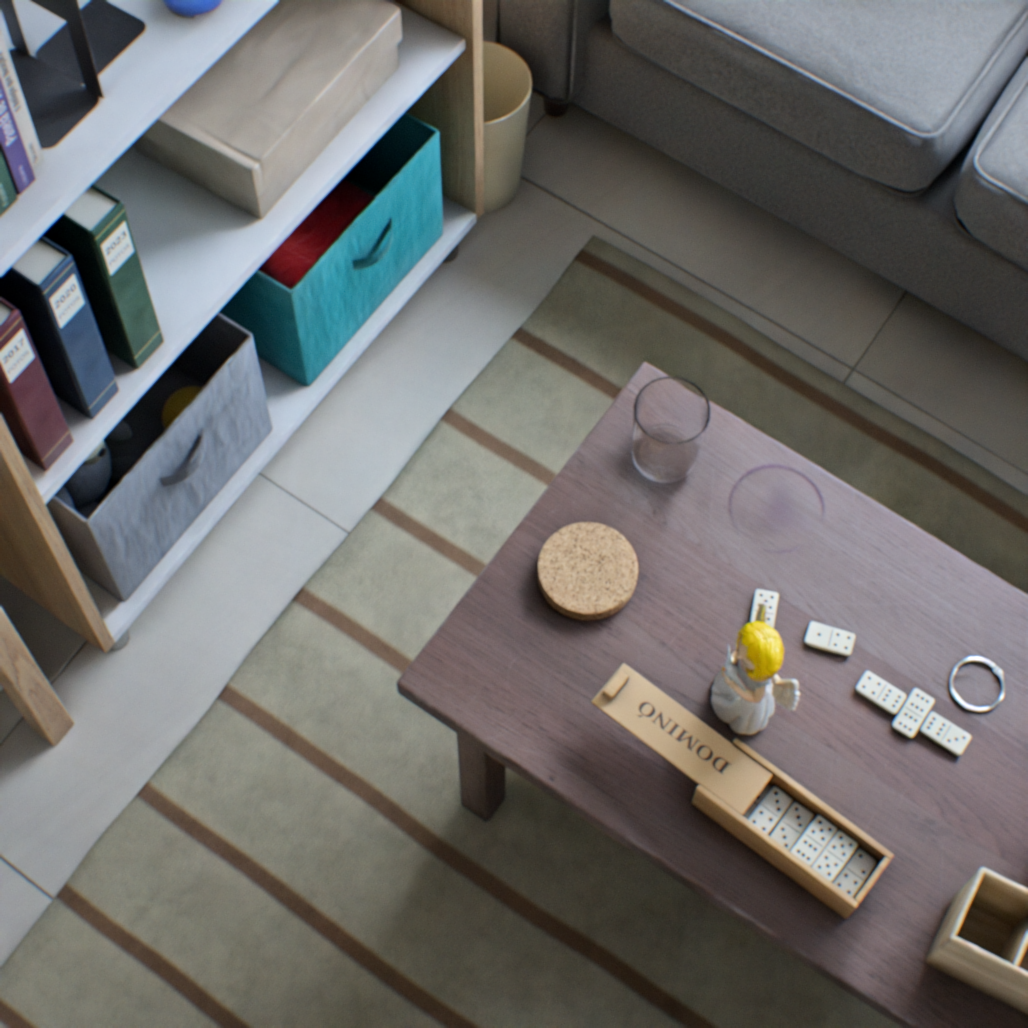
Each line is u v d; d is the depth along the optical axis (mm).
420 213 2234
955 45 2088
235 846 2042
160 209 1929
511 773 2092
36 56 1583
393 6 1943
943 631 1717
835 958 1564
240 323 2203
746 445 1812
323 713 2122
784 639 1712
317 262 2052
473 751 1856
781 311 2408
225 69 1897
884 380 2359
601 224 2474
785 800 1605
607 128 2554
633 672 1646
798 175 2260
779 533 1765
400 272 2283
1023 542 2240
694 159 2373
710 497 1783
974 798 1636
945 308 2281
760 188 2332
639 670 1695
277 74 1894
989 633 1716
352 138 1977
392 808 2069
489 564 1746
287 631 2170
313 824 2058
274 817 2061
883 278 2438
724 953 1992
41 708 2006
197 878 2023
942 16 2106
